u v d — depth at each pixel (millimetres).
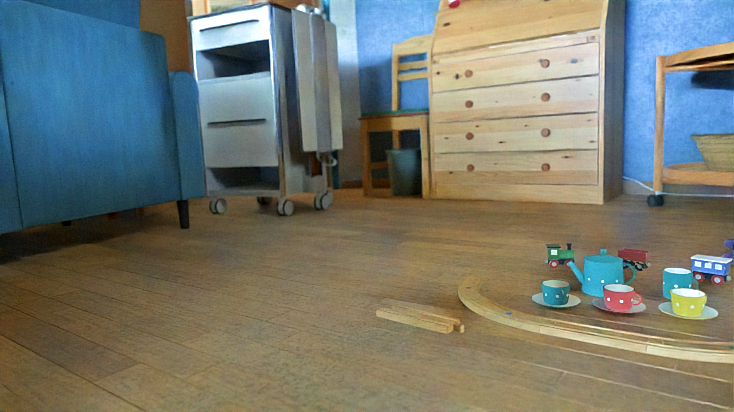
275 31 2047
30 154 1319
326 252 1403
